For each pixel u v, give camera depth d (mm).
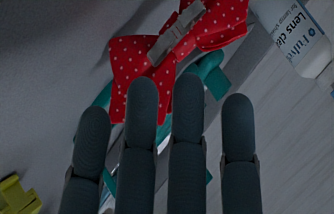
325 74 456
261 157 612
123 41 271
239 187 166
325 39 456
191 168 172
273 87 581
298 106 568
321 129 558
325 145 560
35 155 312
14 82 219
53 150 335
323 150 563
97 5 231
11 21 183
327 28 529
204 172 176
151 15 302
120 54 270
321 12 529
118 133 460
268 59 577
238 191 165
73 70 263
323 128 557
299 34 455
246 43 576
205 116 634
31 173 332
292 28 457
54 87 259
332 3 520
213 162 657
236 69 591
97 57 278
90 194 151
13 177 297
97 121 154
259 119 601
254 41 569
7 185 293
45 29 207
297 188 593
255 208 163
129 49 269
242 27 272
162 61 265
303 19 456
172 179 173
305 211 593
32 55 214
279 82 575
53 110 281
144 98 170
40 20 199
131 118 171
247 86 601
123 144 173
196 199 169
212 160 657
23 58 210
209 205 677
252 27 536
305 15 459
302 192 590
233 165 170
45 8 195
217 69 515
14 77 215
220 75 512
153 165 170
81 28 234
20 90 229
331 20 525
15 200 294
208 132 651
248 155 172
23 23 190
